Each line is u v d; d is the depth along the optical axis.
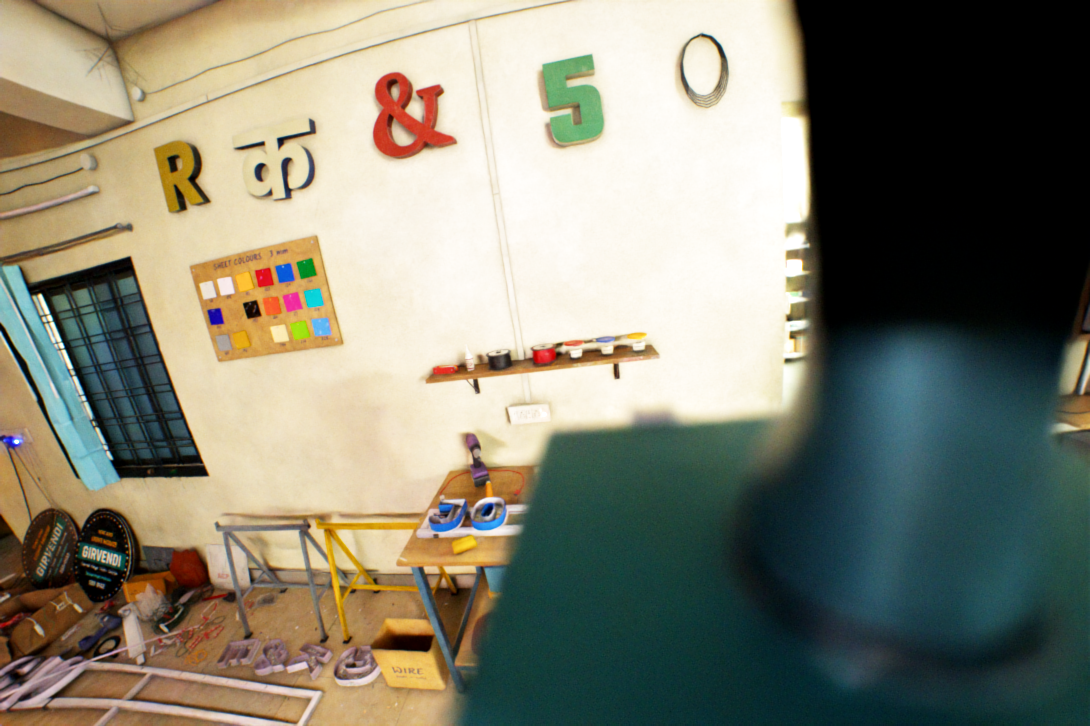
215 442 1.899
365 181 1.483
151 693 1.450
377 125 1.378
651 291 1.531
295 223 1.547
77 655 1.647
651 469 0.139
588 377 1.648
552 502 0.128
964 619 0.053
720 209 1.427
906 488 0.053
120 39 1.362
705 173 1.395
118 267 1.758
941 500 0.051
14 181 1.571
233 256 1.593
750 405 1.634
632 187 1.428
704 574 0.090
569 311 1.576
